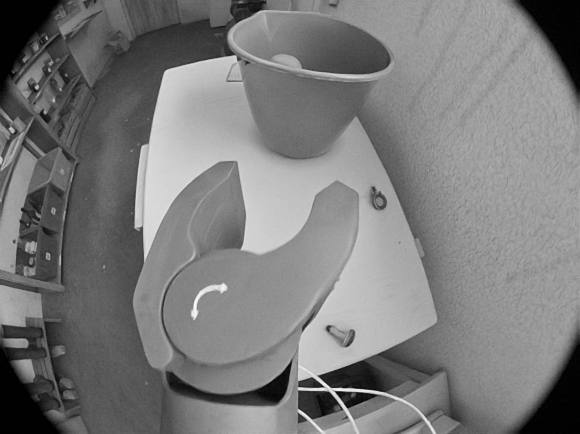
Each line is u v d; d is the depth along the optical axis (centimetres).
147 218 44.0
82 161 142.9
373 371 101.0
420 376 51.7
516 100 20.6
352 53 40.5
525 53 14.3
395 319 40.2
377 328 39.4
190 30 240.1
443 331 49.3
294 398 7.3
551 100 13.6
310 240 9.2
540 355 17.2
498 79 22.4
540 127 17.6
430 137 45.8
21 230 85.2
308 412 95.2
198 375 6.5
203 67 65.9
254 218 46.1
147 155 52.6
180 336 6.4
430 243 53.8
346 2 54.9
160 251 8.5
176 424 5.0
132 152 148.9
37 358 60.0
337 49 42.1
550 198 18.6
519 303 25.5
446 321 48.3
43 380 53.2
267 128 42.3
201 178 12.2
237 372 6.8
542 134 17.6
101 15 156.4
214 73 64.4
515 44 15.3
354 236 9.7
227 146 52.5
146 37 237.7
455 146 38.9
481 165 33.1
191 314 6.9
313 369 35.8
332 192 12.0
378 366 78.3
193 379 6.4
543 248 20.7
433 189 49.3
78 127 151.1
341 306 40.8
